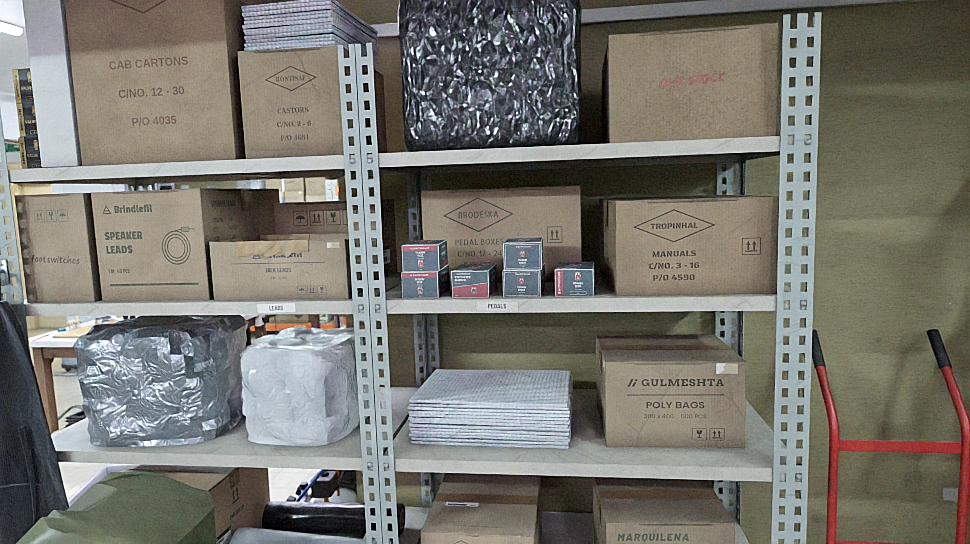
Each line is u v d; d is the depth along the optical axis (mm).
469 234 1744
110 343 1675
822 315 1974
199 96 1543
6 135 5459
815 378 2000
